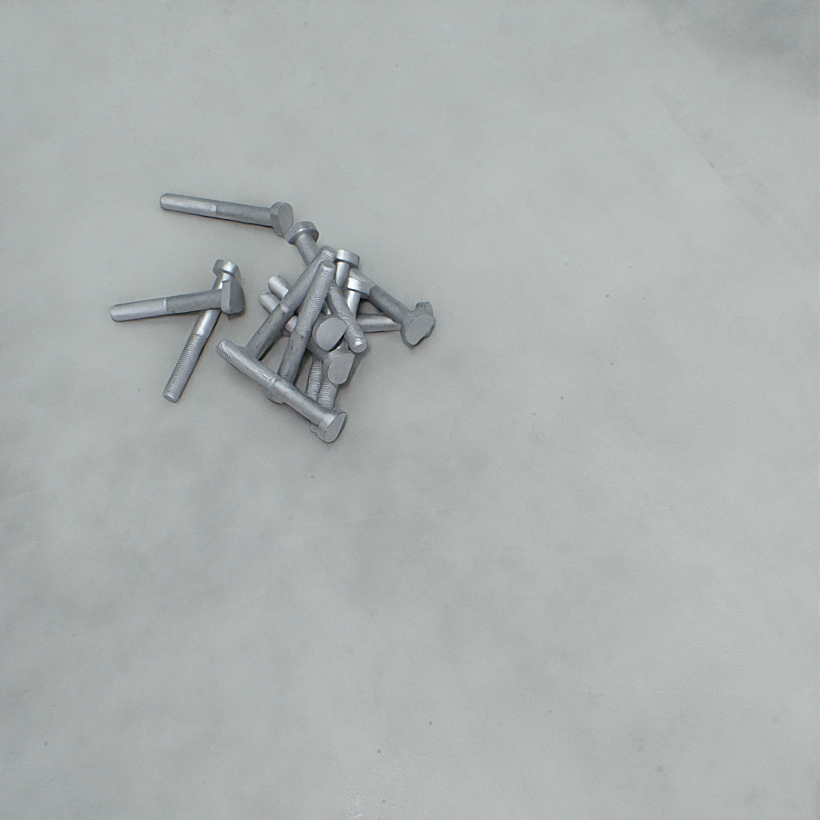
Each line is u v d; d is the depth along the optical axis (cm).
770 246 116.9
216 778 110.7
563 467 113.9
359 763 108.9
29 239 131.7
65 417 124.4
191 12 137.1
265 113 131.2
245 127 131.1
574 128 124.3
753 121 121.1
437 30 130.7
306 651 112.8
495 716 108.1
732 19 125.0
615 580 109.9
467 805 106.2
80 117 135.4
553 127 124.7
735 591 107.8
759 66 122.8
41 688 116.1
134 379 124.3
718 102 122.4
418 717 109.2
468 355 118.8
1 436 125.0
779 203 118.0
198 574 116.9
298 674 112.3
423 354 119.7
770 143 120.1
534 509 113.1
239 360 119.5
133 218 130.1
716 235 118.2
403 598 112.7
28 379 126.5
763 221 117.8
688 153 121.3
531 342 118.1
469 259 121.9
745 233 117.7
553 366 117.0
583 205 121.5
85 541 119.9
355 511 116.1
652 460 112.6
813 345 113.2
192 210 128.1
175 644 115.2
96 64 137.2
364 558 114.5
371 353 120.7
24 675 116.8
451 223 123.4
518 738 107.2
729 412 112.7
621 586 109.6
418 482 115.8
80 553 119.6
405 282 122.3
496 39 129.1
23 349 127.7
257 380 119.1
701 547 109.4
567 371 116.6
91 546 119.6
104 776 112.5
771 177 119.0
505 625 110.4
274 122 130.7
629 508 111.6
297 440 119.2
